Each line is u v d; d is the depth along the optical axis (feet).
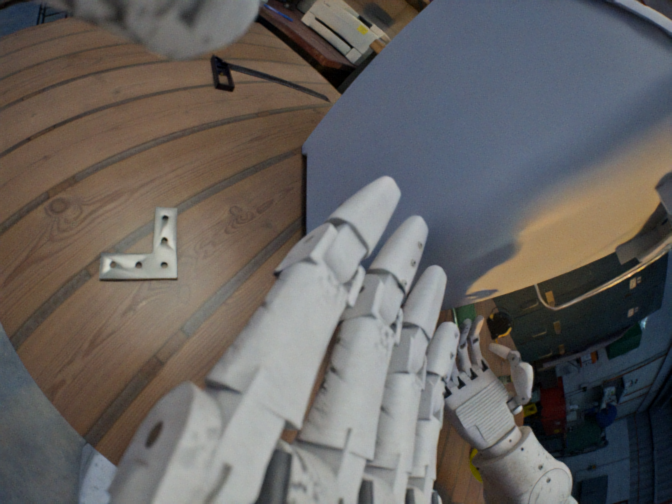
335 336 0.714
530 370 0.571
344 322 0.174
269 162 0.856
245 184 0.737
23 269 0.203
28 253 0.221
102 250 0.370
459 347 0.743
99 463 0.480
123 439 0.236
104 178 0.415
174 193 0.554
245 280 0.603
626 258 0.348
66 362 0.225
